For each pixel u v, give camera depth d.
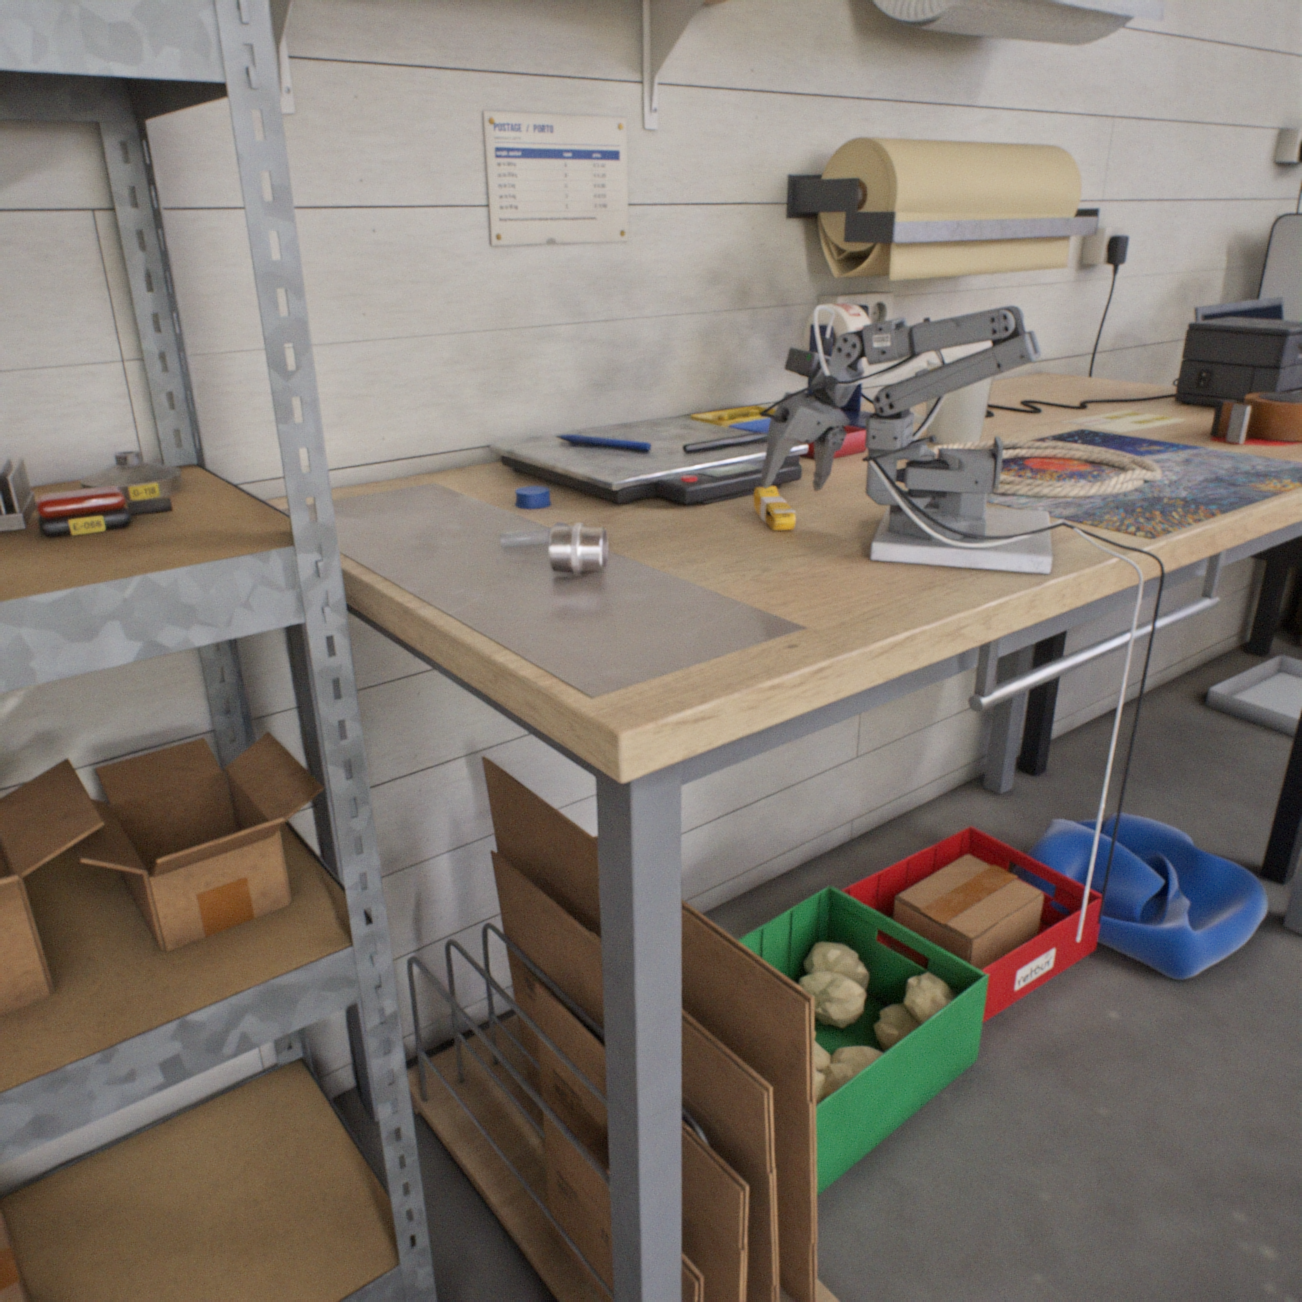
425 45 1.186
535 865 1.414
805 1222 1.132
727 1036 1.137
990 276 1.906
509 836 1.455
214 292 1.130
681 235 1.472
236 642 1.218
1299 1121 1.497
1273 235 2.307
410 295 1.262
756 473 1.203
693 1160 1.083
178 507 0.981
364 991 1.036
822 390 1.014
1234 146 2.272
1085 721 2.650
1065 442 1.456
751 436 1.319
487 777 1.449
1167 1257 1.306
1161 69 2.031
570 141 1.325
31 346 1.043
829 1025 1.675
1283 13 2.232
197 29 0.712
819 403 1.019
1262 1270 1.289
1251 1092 1.547
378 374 1.267
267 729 1.317
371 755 1.419
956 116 1.731
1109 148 2.006
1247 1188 1.396
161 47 0.702
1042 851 1.932
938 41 1.657
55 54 0.669
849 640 0.799
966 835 1.998
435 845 1.530
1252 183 2.363
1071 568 0.951
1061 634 2.292
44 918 1.062
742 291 1.568
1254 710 2.637
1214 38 2.107
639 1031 0.806
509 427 1.398
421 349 1.291
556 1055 1.298
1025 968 1.702
